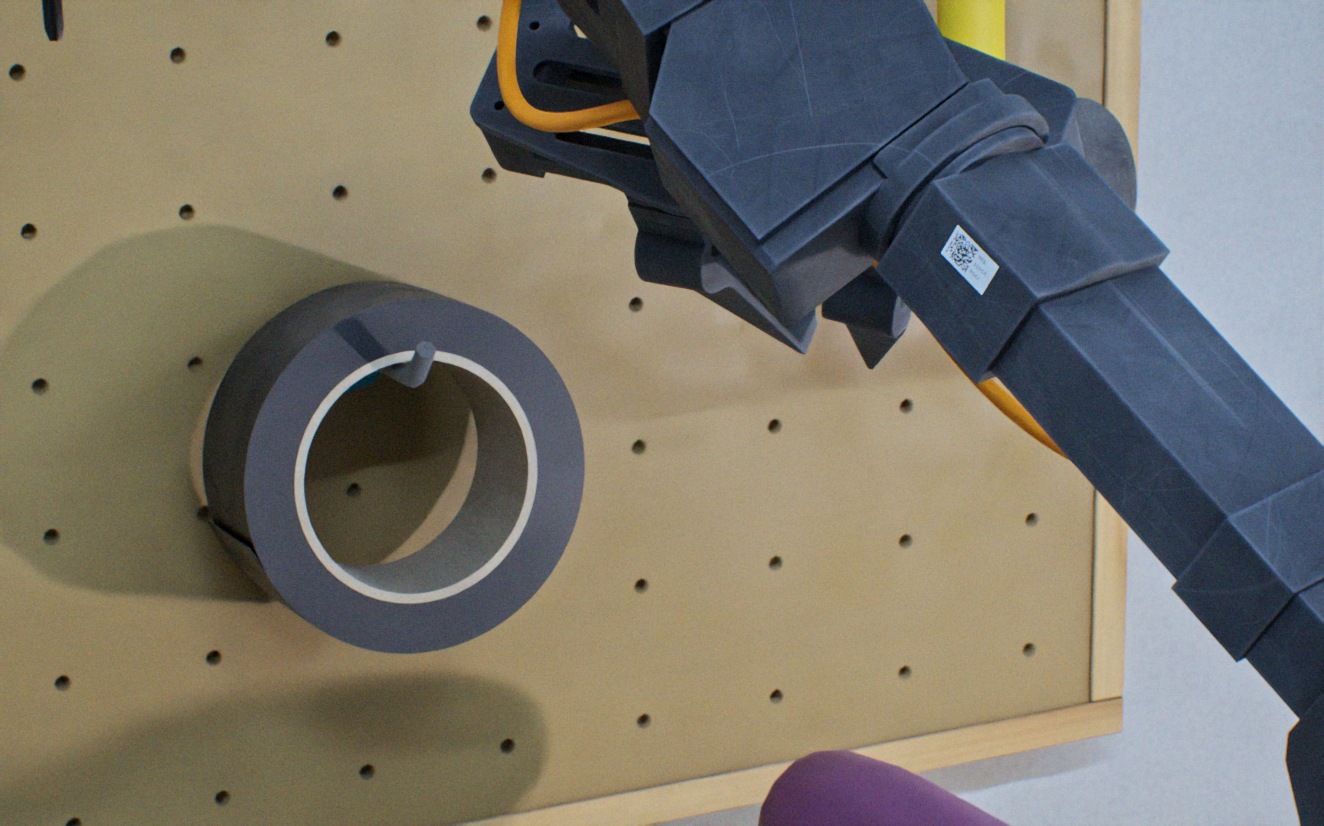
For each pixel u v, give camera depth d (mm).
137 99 1105
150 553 1150
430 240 1158
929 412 1254
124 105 1104
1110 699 1320
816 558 1252
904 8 723
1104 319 701
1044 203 710
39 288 1109
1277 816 1401
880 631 1272
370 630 1108
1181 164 1295
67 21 1088
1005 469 1274
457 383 1177
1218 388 701
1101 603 1305
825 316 877
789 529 1245
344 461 1169
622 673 1234
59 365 1119
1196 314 716
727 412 1221
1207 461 683
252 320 1141
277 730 1187
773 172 714
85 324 1119
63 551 1138
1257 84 1299
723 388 1218
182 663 1166
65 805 1164
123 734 1165
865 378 1239
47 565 1137
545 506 1125
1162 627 1352
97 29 1093
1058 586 1298
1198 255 1310
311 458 1164
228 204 1127
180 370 1136
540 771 1232
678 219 878
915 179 708
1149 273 718
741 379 1220
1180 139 1292
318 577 1099
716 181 715
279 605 1174
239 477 1089
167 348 1132
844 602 1262
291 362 1084
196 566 1158
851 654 1270
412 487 1181
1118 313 704
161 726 1169
